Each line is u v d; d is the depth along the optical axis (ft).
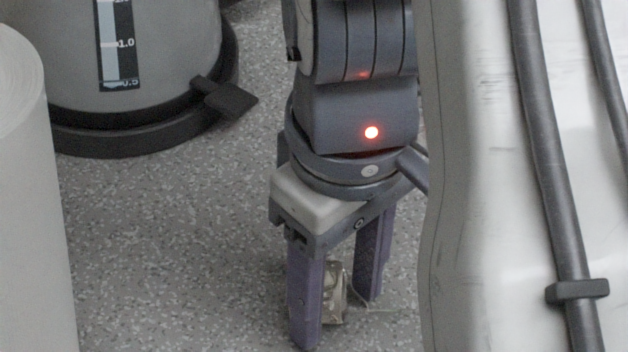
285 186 2.418
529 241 1.022
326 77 2.156
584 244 1.024
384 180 2.384
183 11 3.077
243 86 3.385
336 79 2.172
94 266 2.954
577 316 0.987
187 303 2.888
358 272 2.815
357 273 2.819
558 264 1.004
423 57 1.254
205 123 3.250
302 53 2.142
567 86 1.079
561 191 1.012
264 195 3.120
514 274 1.012
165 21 3.051
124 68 3.070
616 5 1.098
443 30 1.165
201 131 3.253
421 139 2.497
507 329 1.006
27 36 3.079
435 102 1.210
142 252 2.986
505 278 1.011
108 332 2.827
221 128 3.274
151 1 3.002
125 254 2.980
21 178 2.202
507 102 1.072
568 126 1.072
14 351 2.423
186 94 3.203
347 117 2.248
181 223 3.050
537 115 1.037
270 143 3.242
